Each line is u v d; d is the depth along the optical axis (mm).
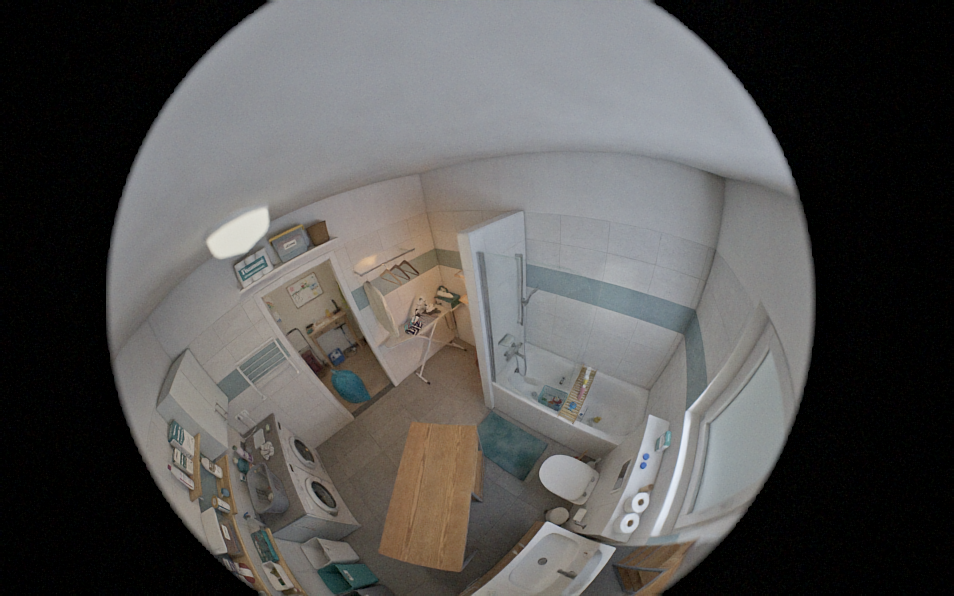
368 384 2991
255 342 1394
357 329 3908
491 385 2152
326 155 367
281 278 1500
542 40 83
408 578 732
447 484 1008
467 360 3157
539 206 1572
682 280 982
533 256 1863
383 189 2024
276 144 181
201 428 528
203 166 86
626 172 967
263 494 758
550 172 1350
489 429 2168
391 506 881
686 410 650
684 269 942
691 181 646
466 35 83
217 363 1064
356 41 63
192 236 245
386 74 132
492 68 150
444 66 139
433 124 382
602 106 235
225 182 172
